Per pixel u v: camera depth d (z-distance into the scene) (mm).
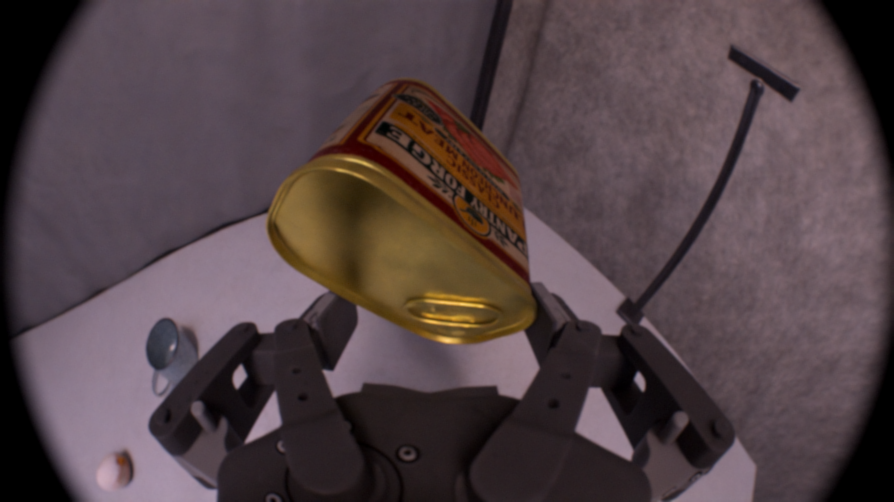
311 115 440
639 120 536
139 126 166
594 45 524
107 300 192
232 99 304
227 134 343
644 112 512
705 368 502
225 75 259
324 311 88
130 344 182
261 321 336
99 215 149
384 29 402
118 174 167
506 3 425
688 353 564
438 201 76
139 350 190
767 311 296
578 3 467
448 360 361
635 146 580
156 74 137
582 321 77
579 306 471
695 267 520
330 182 62
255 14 210
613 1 376
